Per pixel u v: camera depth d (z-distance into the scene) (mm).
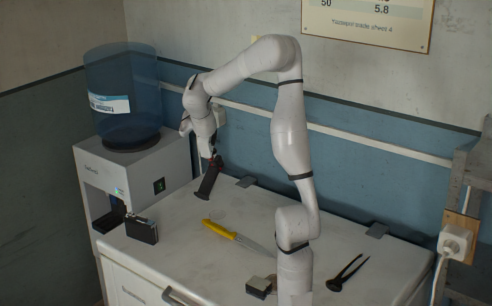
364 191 1898
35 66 2069
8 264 2201
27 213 2210
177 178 2230
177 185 2242
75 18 2153
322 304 1505
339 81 1794
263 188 2208
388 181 1821
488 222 1653
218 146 2281
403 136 1723
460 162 1345
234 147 2223
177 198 2016
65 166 2298
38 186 2218
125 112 1992
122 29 2349
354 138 1822
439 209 1741
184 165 2244
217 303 1524
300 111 1331
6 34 1947
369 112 1767
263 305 1510
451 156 1647
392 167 1791
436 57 1561
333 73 1797
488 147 1471
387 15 1599
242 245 1752
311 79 1860
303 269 1371
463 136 1600
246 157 2202
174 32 2190
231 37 2013
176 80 2290
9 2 1926
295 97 1341
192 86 1540
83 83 2262
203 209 1945
